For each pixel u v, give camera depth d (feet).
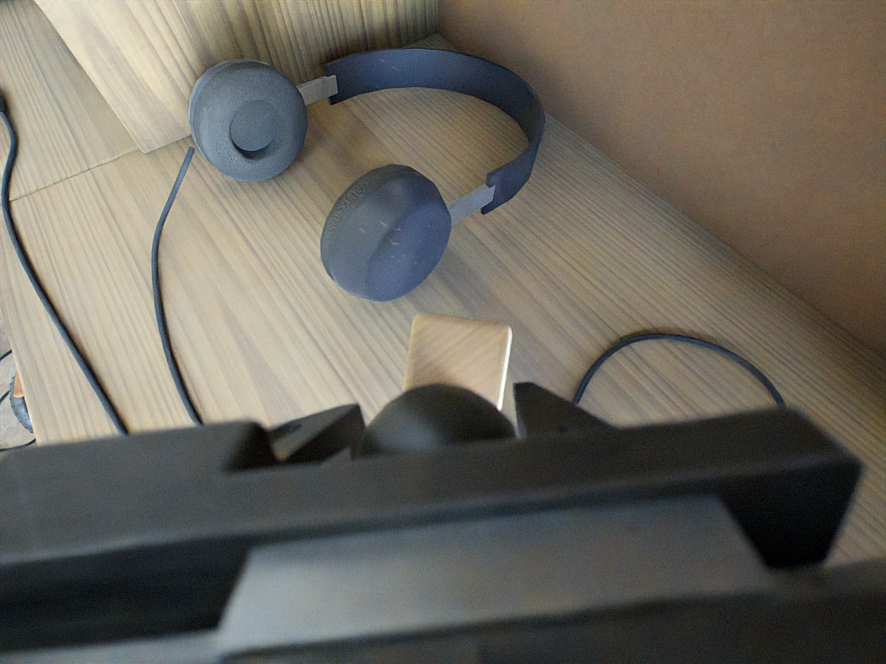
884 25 0.537
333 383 0.731
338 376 0.737
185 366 0.751
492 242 0.871
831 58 0.592
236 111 0.821
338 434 0.266
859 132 0.609
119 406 0.718
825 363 0.731
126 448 0.168
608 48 0.848
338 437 0.265
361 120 1.066
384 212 0.634
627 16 0.786
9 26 1.316
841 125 0.621
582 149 1.000
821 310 0.778
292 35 1.030
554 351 0.751
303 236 0.889
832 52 0.588
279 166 0.956
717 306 0.789
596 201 0.920
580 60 0.913
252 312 0.802
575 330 0.771
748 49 0.664
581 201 0.921
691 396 0.707
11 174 0.996
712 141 0.779
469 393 0.268
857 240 0.677
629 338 0.750
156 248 0.852
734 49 0.678
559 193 0.933
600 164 0.974
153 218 0.921
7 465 0.169
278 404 0.714
